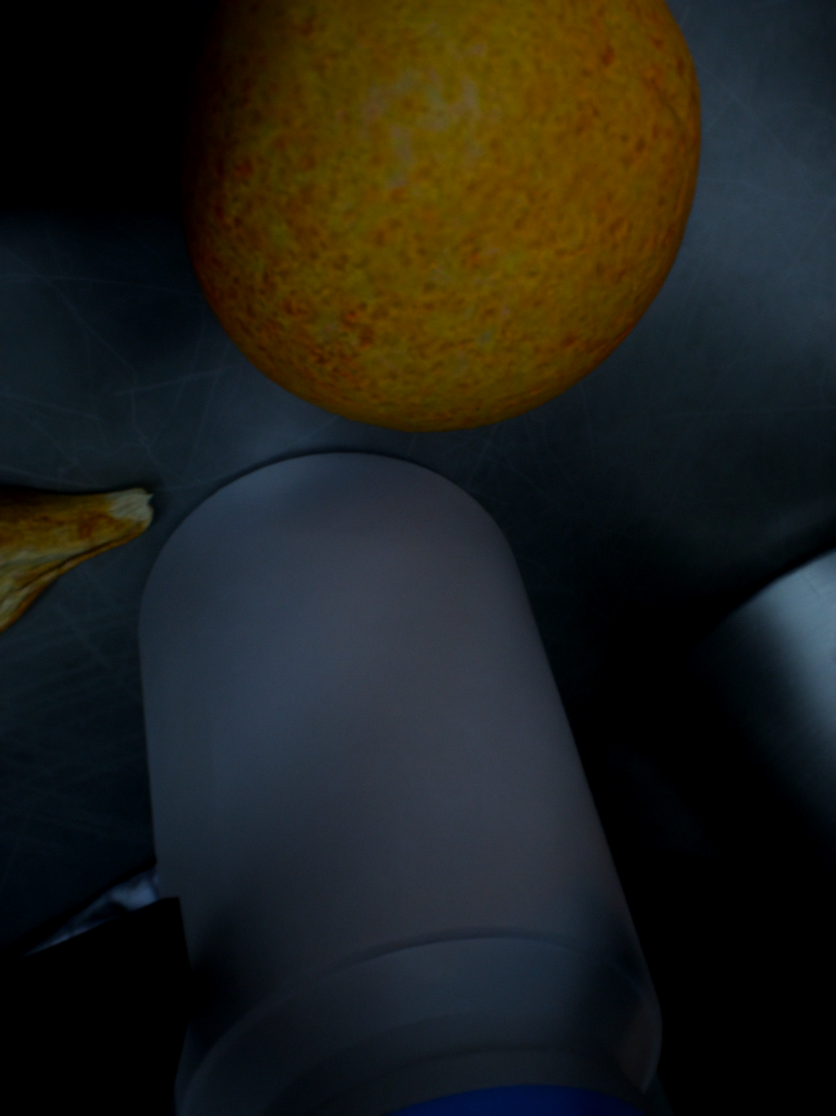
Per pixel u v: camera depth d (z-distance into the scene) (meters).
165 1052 0.083
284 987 0.083
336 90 0.095
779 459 0.166
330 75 0.094
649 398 0.155
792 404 0.161
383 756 0.099
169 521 0.149
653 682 0.181
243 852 0.096
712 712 0.164
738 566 0.175
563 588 0.170
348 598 0.119
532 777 0.103
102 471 0.143
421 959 0.084
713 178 0.140
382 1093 0.077
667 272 0.118
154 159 0.125
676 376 0.154
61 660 0.157
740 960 0.071
